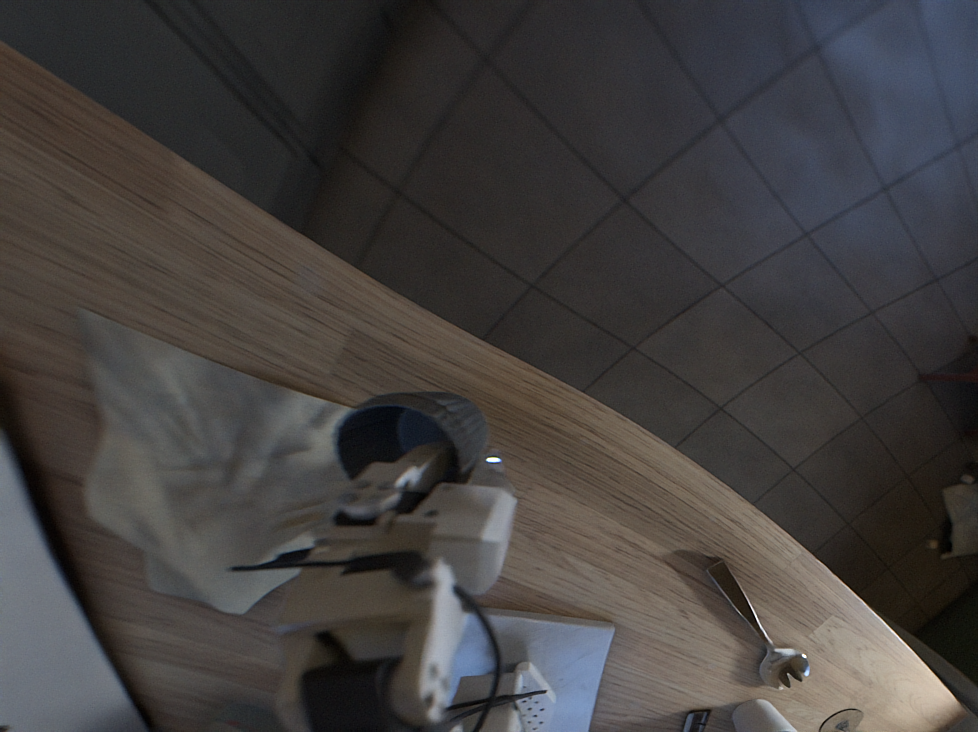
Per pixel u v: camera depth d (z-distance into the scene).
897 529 1.168
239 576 0.068
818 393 0.668
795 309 0.414
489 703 0.143
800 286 0.351
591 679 0.300
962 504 1.111
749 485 0.870
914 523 1.166
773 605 0.334
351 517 0.056
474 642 0.221
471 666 0.235
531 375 0.102
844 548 1.170
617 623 0.285
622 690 0.345
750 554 0.280
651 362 0.472
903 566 1.328
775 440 0.771
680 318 0.381
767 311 0.409
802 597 0.338
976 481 1.065
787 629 0.365
